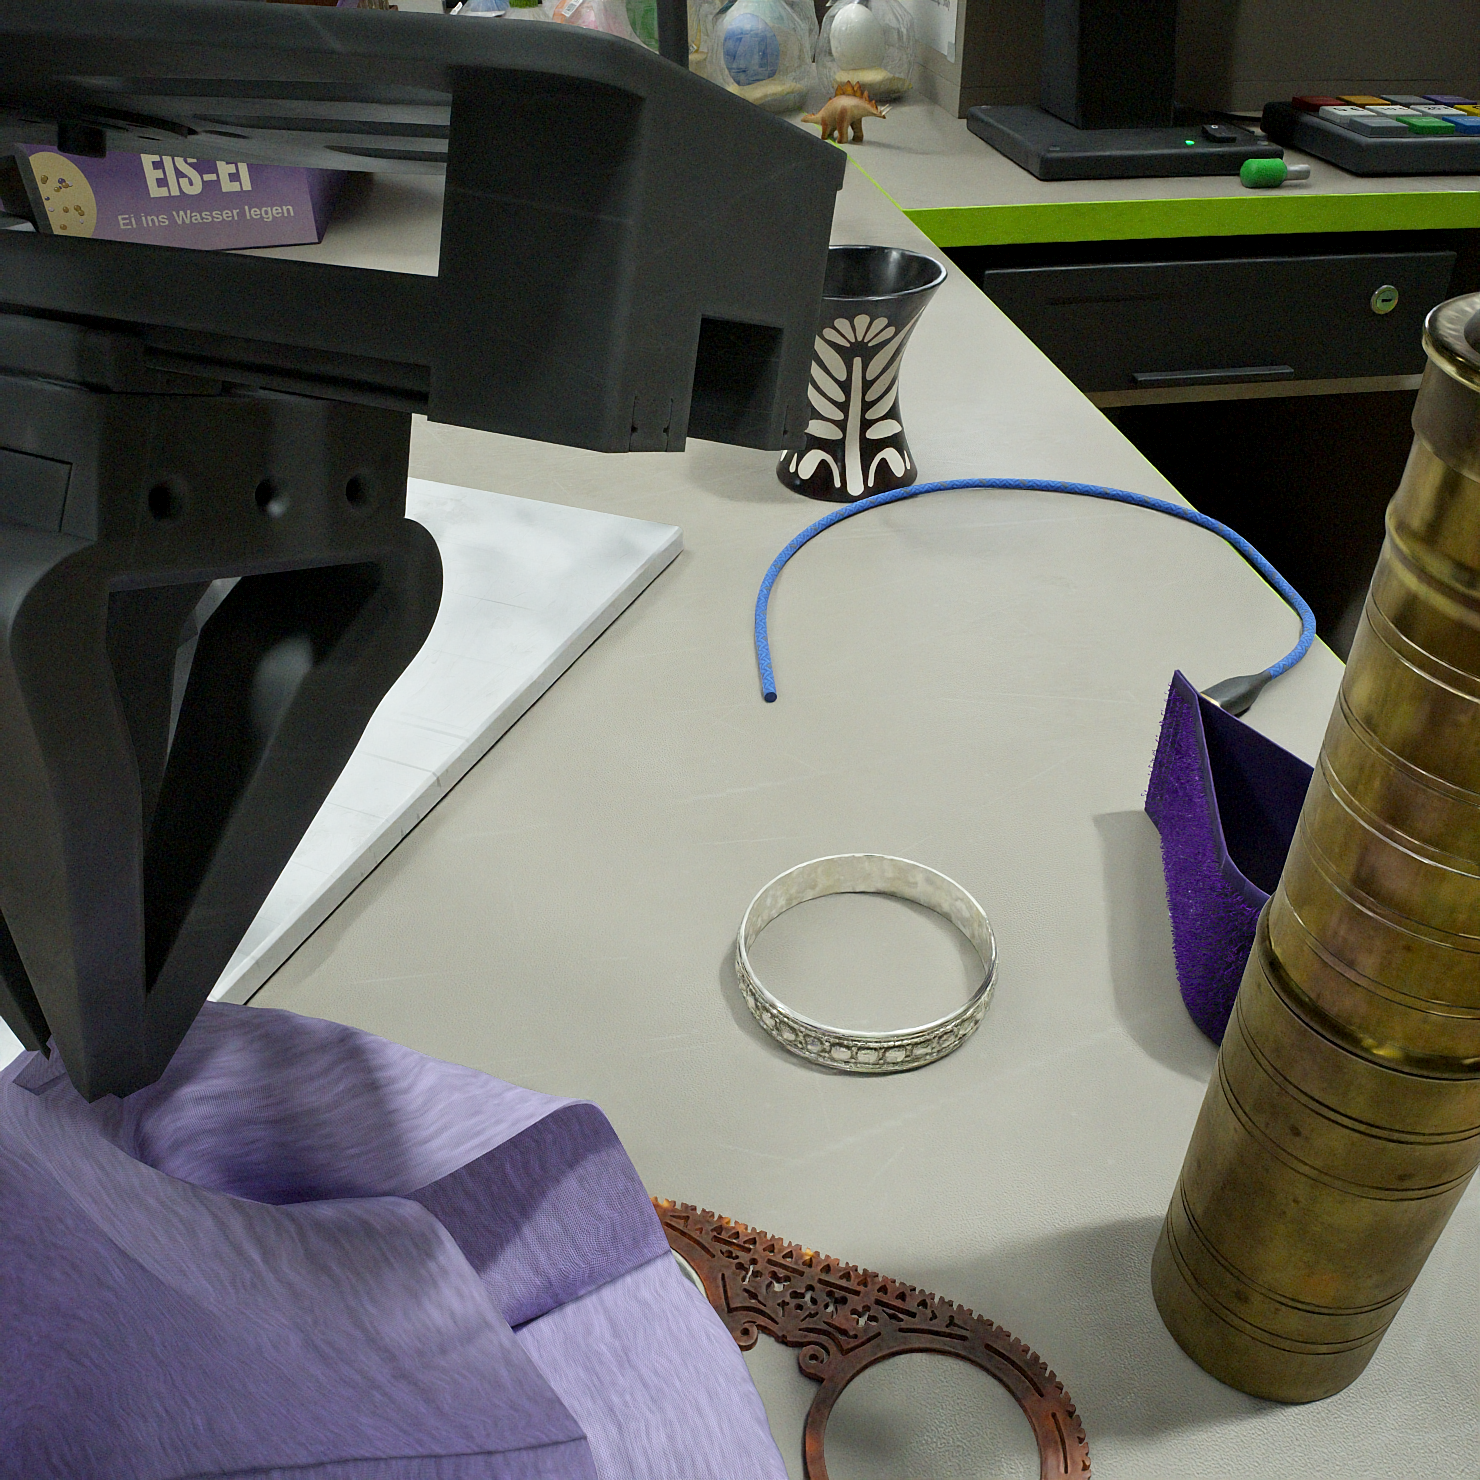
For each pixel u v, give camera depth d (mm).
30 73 99
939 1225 274
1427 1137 192
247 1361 175
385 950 343
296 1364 173
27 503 109
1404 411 1203
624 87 76
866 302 499
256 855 147
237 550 120
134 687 154
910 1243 271
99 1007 139
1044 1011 322
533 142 82
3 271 107
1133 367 1056
